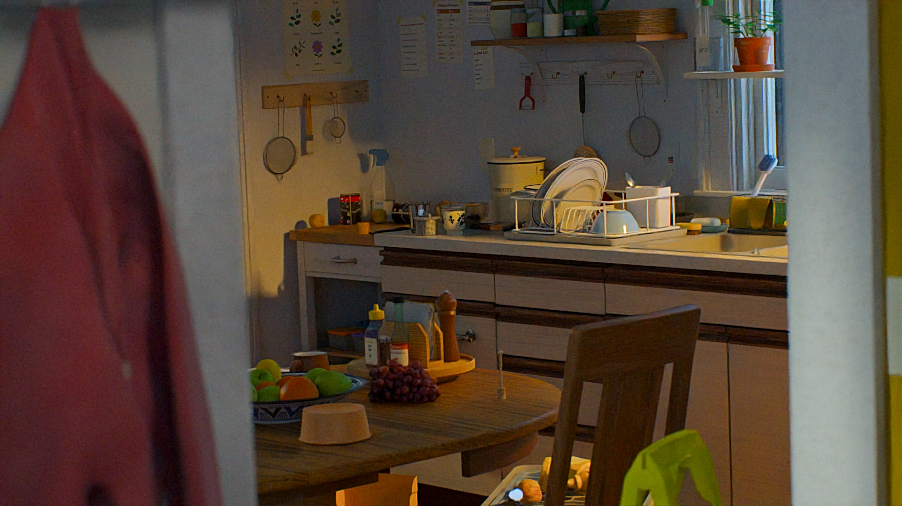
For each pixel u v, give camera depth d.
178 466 1.681
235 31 7.312
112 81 1.775
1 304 1.641
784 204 6.373
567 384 4.061
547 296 6.359
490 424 4.415
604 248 6.171
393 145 7.785
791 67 2.560
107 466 1.628
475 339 6.607
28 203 1.632
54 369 1.616
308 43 7.562
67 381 1.612
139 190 1.709
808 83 2.544
